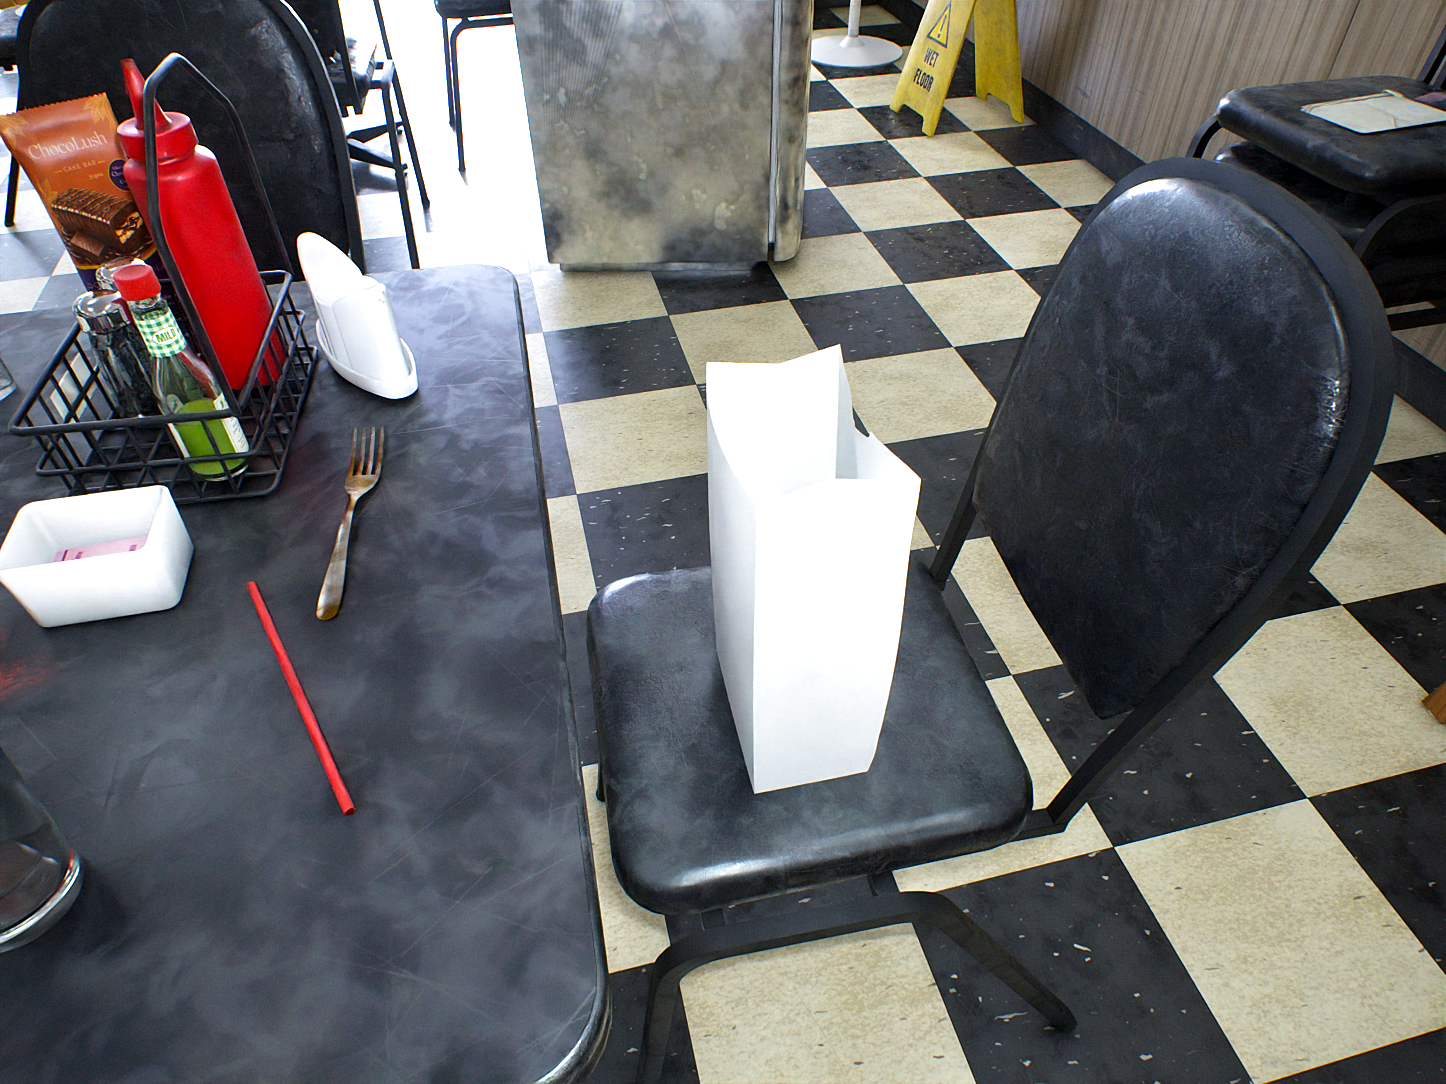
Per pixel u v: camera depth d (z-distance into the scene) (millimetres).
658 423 1980
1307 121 1446
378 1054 407
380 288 699
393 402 757
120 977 431
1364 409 564
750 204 2308
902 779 826
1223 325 649
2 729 531
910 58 3177
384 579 614
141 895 460
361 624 586
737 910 1220
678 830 792
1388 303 1480
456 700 543
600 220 2332
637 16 2018
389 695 546
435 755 517
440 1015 419
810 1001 1138
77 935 445
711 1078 1077
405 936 444
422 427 733
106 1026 416
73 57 1148
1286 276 604
